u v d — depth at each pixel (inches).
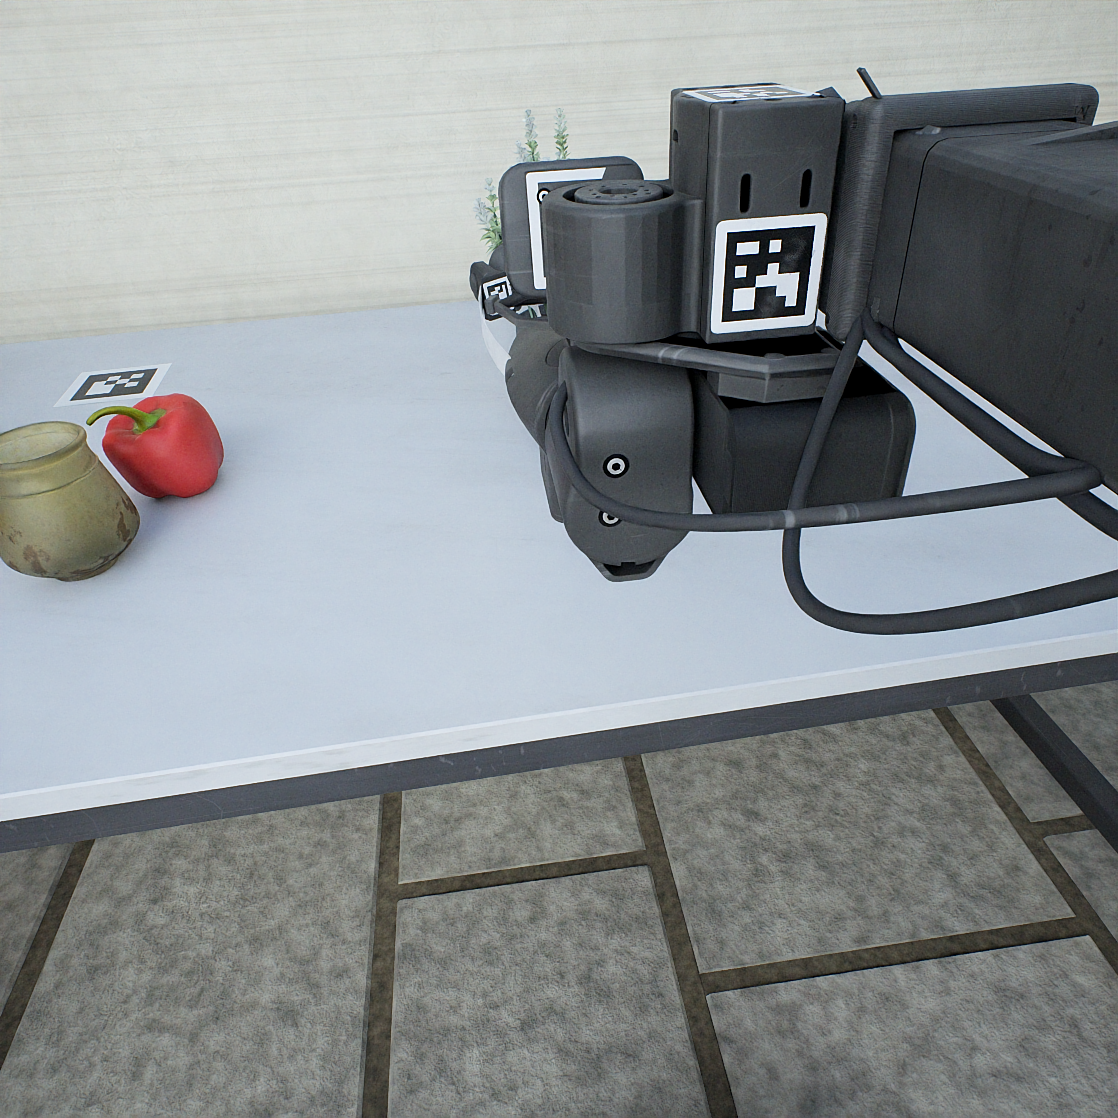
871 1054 38.16
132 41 38.00
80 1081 38.74
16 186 40.63
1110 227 5.25
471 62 40.16
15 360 36.85
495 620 19.85
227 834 50.04
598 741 18.40
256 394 32.29
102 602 21.19
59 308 44.02
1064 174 5.77
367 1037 40.03
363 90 40.24
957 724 55.05
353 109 40.63
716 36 40.87
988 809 49.06
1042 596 5.60
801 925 43.55
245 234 43.16
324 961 43.08
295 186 42.20
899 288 7.90
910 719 55.29
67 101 38.96
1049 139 6.77
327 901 45.97
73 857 49.44
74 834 17.42
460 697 17.70
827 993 40.56
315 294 45.30
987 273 6.55
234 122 40.29
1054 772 42.24
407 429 29.00
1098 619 18.88
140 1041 40.13
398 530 23.45
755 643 18.72
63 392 33.39
